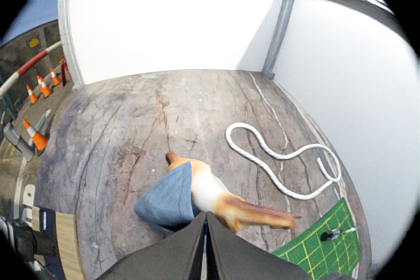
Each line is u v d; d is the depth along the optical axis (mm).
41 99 1613
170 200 121
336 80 342
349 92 300
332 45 299
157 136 358
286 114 487
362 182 258
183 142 355
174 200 116
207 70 645
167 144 346
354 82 268
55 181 216
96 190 239
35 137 843
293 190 290
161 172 296
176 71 611
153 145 339
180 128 384
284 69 598
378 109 195
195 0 370
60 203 186
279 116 471
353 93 284
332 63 334
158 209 124
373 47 136
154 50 516
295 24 419
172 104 447
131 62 525
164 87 511
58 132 315
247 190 287
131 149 323
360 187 263
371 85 202
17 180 549
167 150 334
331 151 374
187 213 87
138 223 215
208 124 404
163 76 570
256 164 333
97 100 435
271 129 421
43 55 529
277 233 221
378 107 194
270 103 519
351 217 215
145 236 200
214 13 433
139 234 201
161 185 170
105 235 180
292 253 182
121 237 187
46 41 1804
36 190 172
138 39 452
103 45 410
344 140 350
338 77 329
